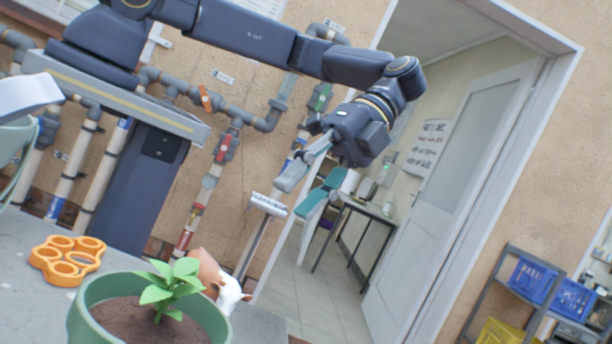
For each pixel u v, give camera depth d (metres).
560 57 2.159
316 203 0.496
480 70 3.527
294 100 1.940
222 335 0.282
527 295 1.881
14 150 0.338
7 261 0.405
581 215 2.167
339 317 2.928
